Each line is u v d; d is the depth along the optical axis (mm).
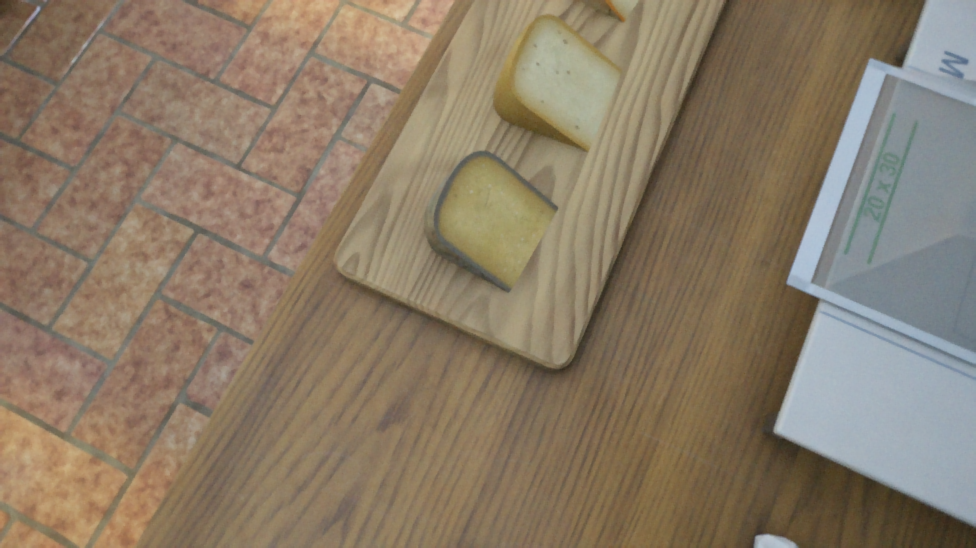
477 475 433
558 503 428
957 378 389
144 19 1594
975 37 453
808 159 494
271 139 1502
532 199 456
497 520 426
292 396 448
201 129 1511
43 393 1348
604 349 456
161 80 1547
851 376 390
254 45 1572
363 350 457
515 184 451
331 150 1495
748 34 525
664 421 442
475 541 422
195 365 1361
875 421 382
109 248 1433
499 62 499
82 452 1314
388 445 439
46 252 1431
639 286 468
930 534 421
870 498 428
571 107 473
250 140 1502
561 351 437
